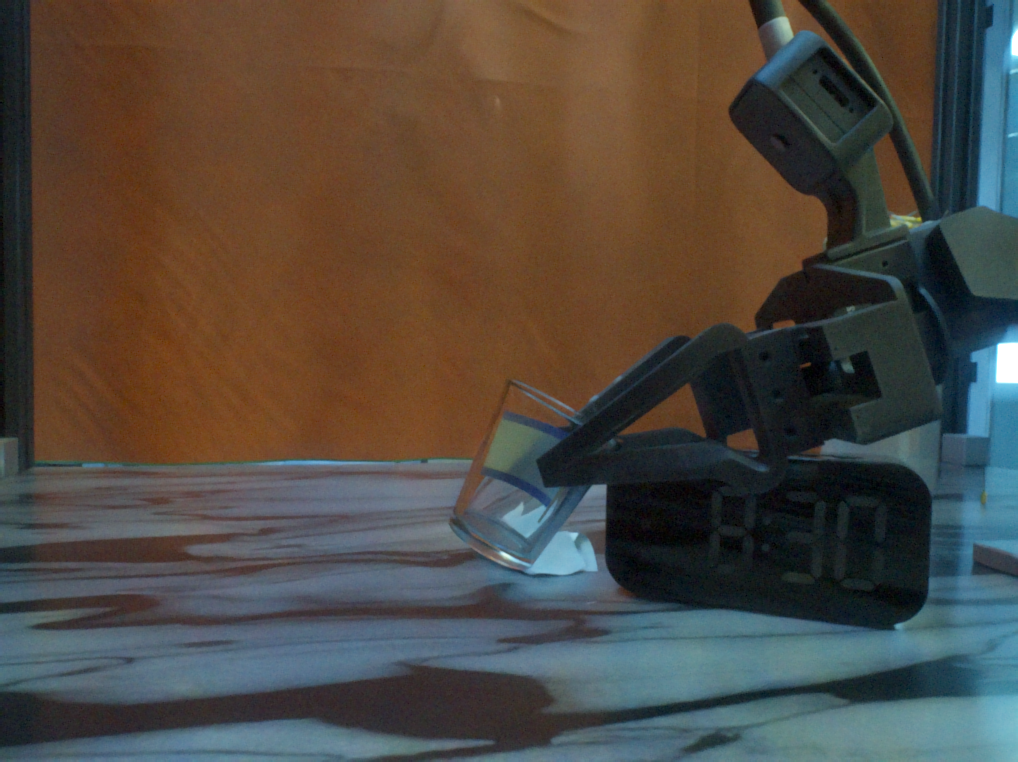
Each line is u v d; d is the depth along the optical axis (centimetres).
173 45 88.3
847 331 23.0
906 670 35.2
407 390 96.1
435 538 57.9
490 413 98.5
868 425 23.0
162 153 88.4
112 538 56.1
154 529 59.1
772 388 25.4
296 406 95.0
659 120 100.5
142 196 88.2
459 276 98.0
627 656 36.2
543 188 99.4
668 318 102.2
